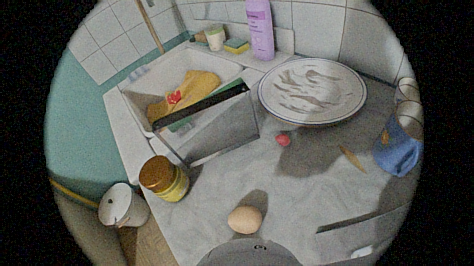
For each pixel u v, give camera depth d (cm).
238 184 29.8
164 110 75.5
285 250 10.0
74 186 94.4
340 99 33.9
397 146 20.1
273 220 24.8
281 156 31.0
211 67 71.0
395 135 19.9
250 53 57.6
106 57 76.0
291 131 33.9
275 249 9.6
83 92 76.5
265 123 36.9
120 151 43.3
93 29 65.4
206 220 27.3
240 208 23.9
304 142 31.6
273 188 27.8
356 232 19.9
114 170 110.0
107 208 99.3
